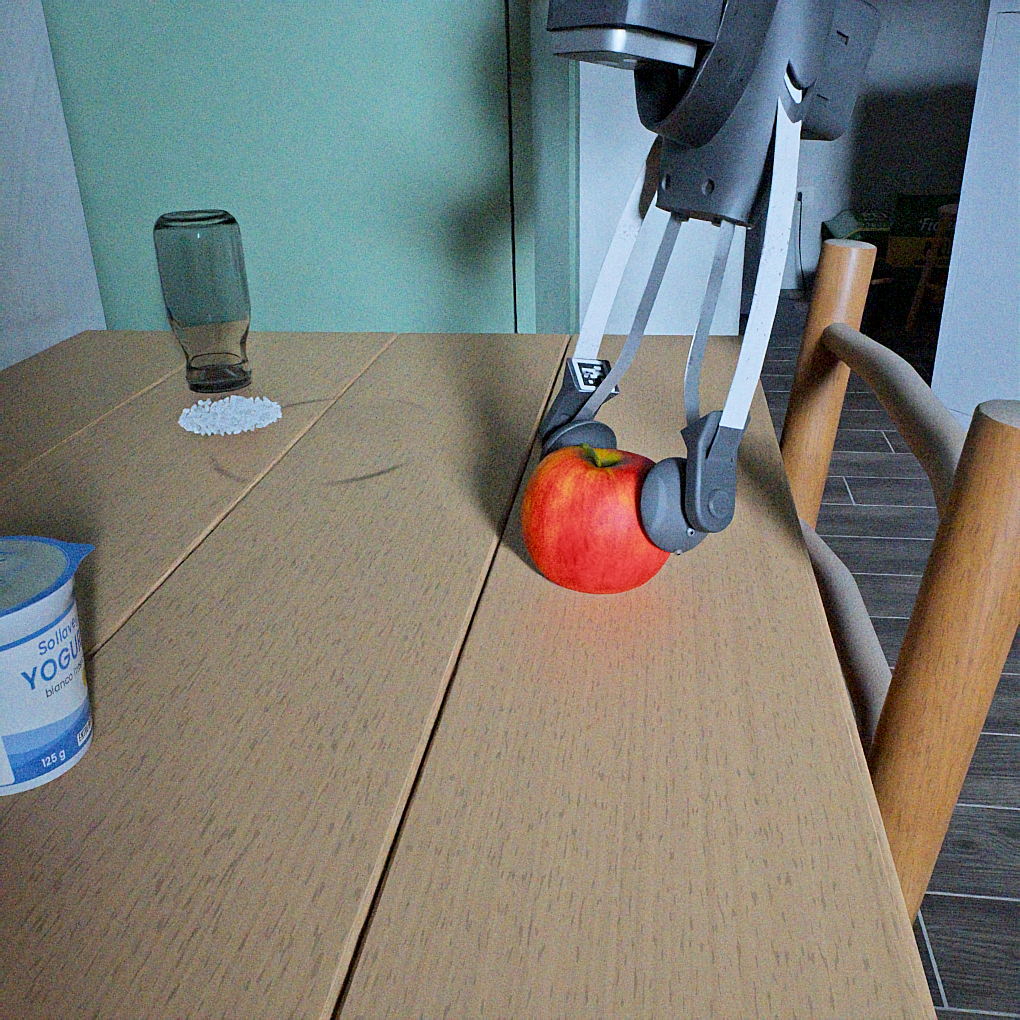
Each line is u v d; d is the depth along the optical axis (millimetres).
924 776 391
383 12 819
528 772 333
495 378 743
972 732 383
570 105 1225
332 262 912
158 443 636
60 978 263
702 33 350
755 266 3826
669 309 1389
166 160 895
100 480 581
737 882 286
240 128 874
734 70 372
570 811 315
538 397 698
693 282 1370
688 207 405
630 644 403
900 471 2519
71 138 899
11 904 287
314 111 859
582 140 1318
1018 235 2452
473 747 346
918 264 3791
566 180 1228
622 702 367
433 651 403
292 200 894
